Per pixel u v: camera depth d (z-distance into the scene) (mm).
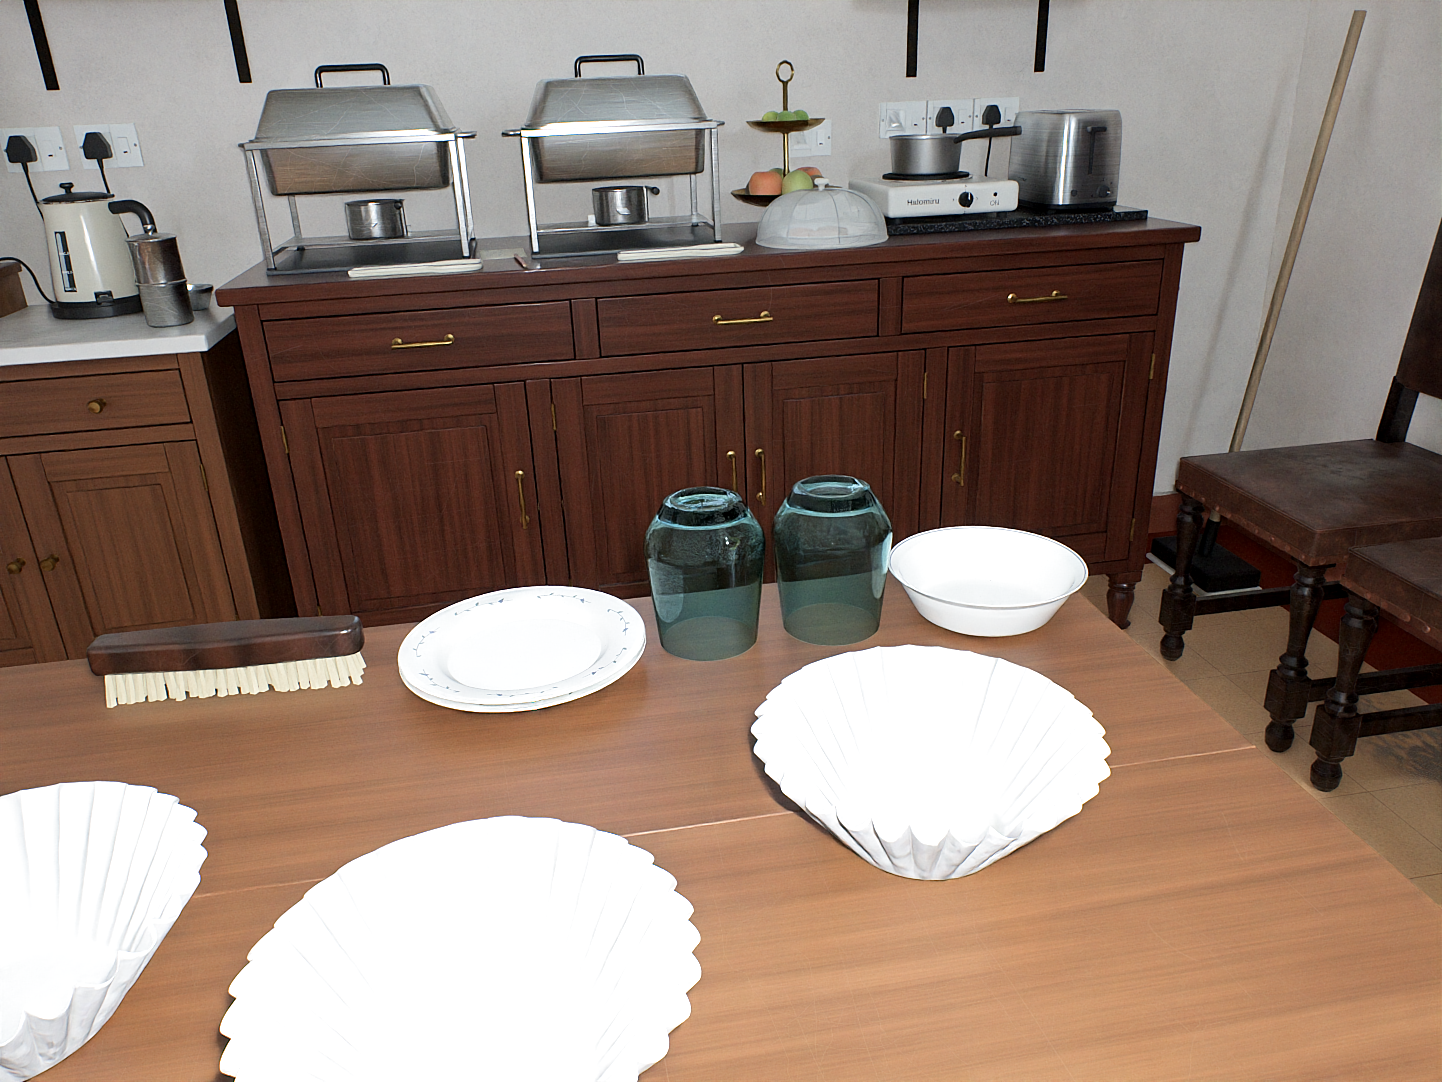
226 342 2027
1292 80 2502
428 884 507
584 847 512
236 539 2000
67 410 1864
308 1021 445
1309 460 2026
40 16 2032
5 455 1881
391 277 1825
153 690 766
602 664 751
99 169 2150
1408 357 2085
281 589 2239
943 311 2028
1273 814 603
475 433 1965
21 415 1854
